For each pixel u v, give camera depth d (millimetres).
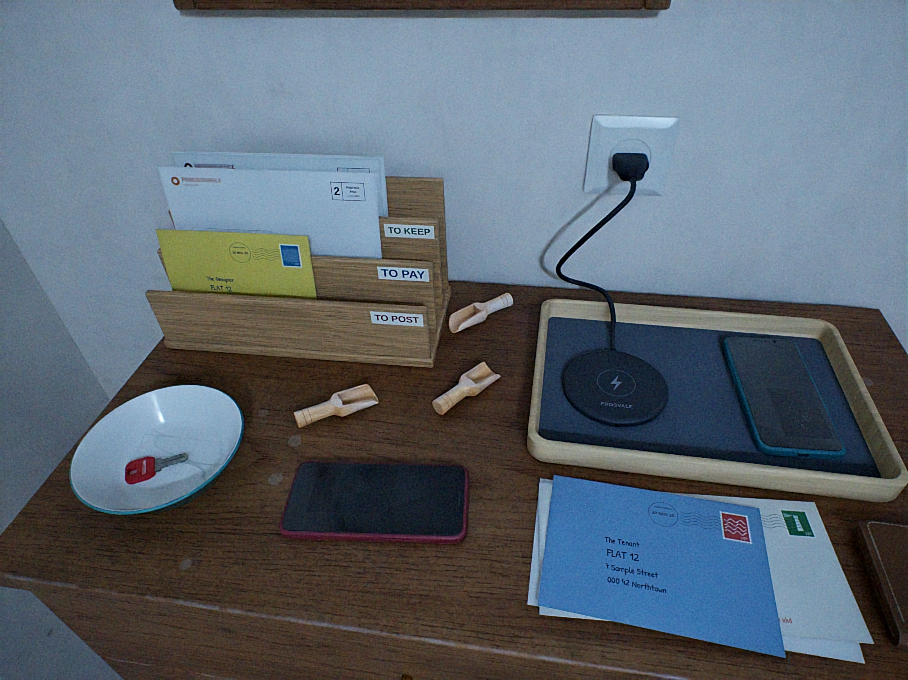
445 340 643
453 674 466
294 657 498
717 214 639
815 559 434
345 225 604
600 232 675
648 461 485
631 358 584
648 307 631
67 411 946
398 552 454
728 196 624
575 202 656
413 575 439
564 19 540
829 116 558
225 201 609
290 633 464
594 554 439
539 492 485
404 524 461
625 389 552
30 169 743
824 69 533
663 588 418
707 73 550
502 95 593
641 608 408
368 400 558
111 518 485
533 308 681
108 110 673
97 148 708
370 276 595
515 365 609
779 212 627
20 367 853
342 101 623
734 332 626
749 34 525
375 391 587
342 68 600
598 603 411
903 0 491
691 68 550
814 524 456
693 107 572
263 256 595
